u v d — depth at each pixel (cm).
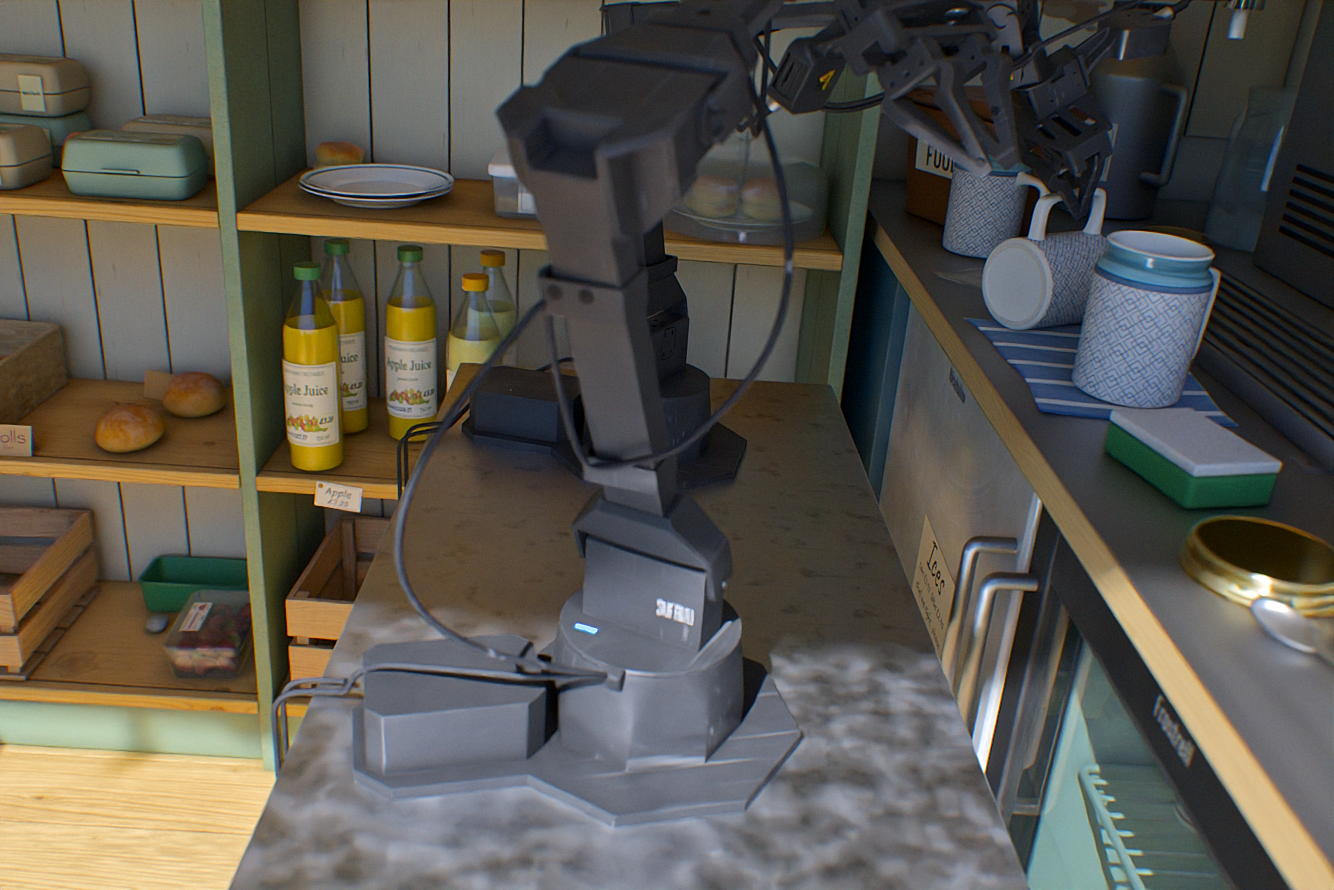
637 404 65.7
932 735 83.7
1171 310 87.6
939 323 114.1
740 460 125.1
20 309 183.9
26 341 182.2
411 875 68.2
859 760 80.6
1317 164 127.6
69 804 170.7
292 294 171.6
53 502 197.1
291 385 157.3
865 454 159.4
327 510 197.3
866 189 144.4
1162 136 155.7
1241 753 53.7
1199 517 74.6
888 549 109.1
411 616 93.2
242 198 148.1
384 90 170.4
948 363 123.8
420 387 170.0
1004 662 100.6
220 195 145.2
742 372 187.2
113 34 167.6
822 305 162.8
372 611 93.5
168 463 162.0
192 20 166.8
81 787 174.1
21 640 173.3
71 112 162.2
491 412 124.5
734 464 122.0
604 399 66.8
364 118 171.9
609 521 74.1
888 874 70.8
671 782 75.8
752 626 95.3
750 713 83.1
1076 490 77.1
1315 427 84.7
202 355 186.6
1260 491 76.0
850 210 145.5
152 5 166.0
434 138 173.1
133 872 159.7
